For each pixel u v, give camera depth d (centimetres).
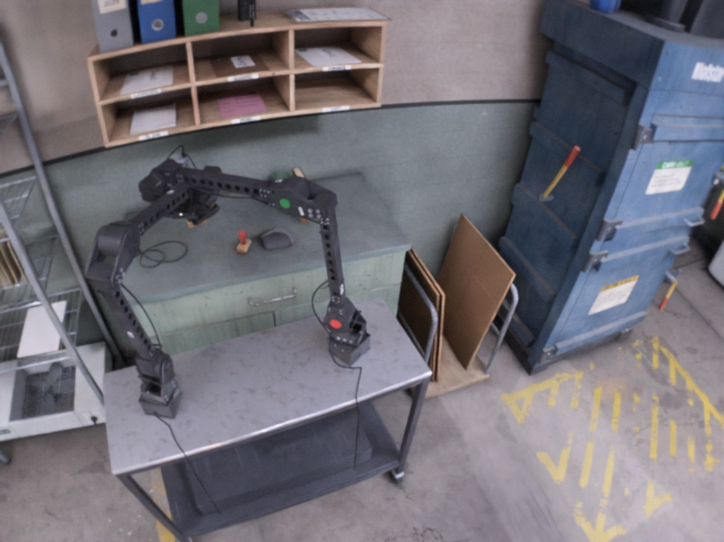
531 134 199.7
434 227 237.9
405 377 135.7
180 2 127.1
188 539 157.0
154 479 185.3
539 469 198.8
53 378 185.5
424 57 171.9
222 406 124.7
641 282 218.6
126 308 98.5
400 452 175.3
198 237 161.4
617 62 139.0
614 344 258.1
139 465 108.4
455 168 216.2
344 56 141.6
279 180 110.0
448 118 195.7
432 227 237.4
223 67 131.3
